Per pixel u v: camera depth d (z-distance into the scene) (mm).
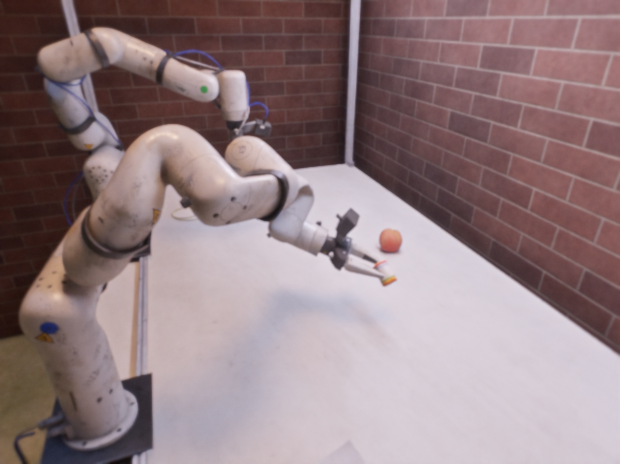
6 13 1636
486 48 1273
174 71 1058
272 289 1157
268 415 787
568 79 1038
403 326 1020
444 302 1108
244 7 1936
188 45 1920
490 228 1380
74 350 615
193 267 1257
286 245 1384
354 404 811
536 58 1114
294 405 808
